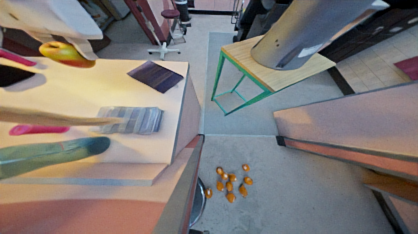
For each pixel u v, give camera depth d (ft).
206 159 3.077
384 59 3.345
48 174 0.536
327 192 2.783
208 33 6.138
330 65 1.194
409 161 1.189
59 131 0.776
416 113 1.216
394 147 1.347
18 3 0.356
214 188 2.764
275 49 0.974
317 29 0.736
